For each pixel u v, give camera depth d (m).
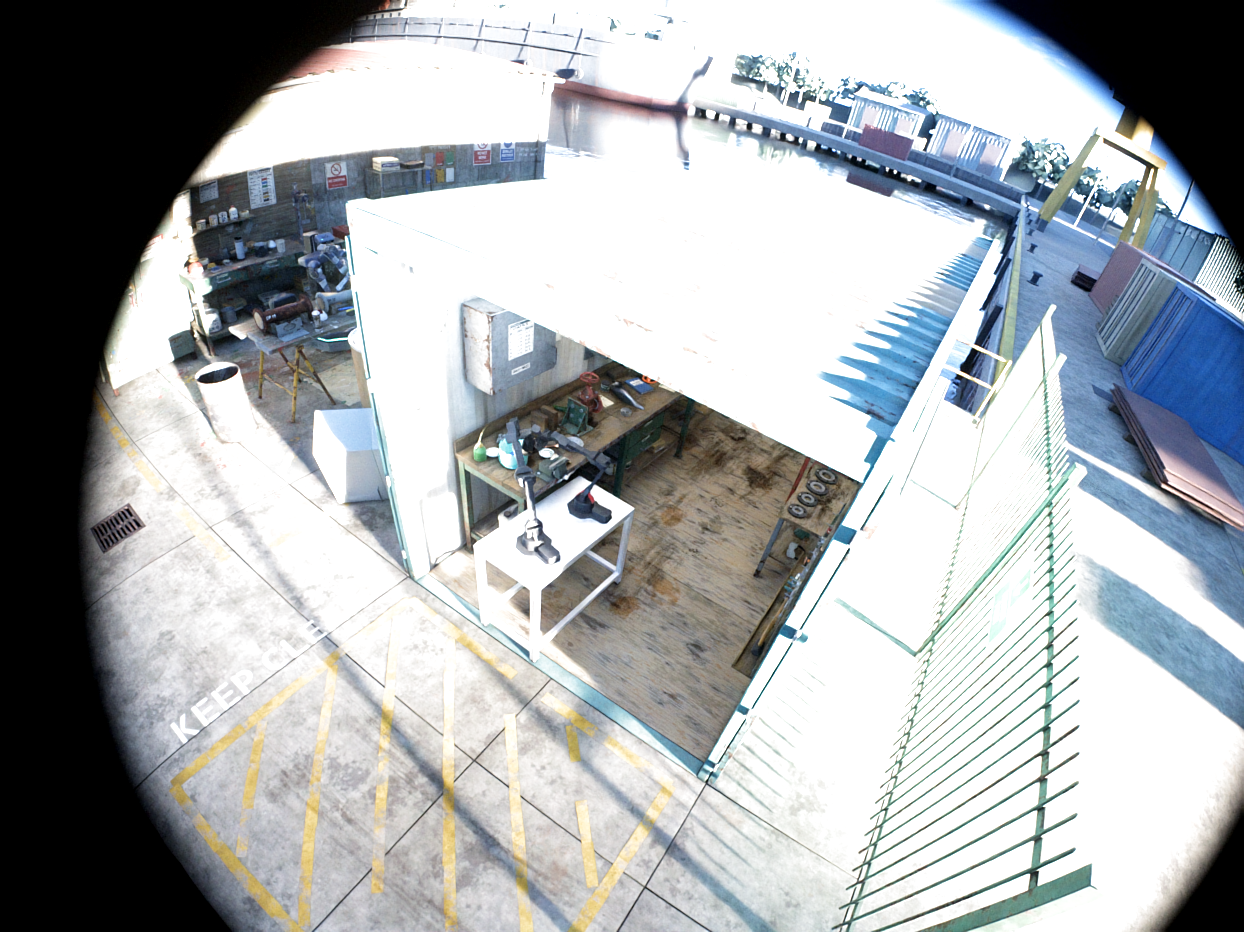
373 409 2.795
